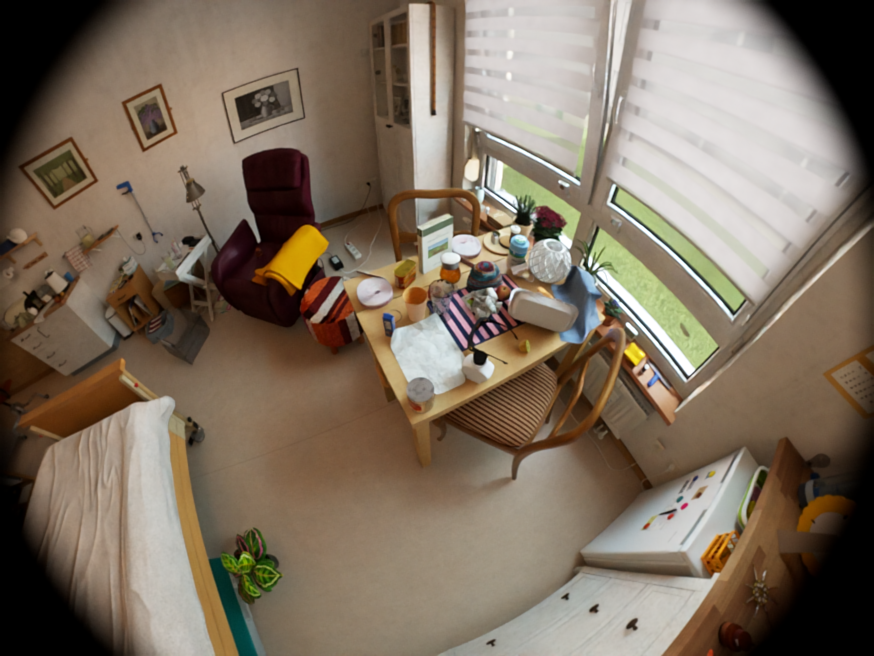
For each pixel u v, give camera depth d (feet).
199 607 1.742
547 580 3.345
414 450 5.039
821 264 1.144
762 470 1.592
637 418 3.870
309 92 5.871
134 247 5.623
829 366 1.097
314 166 7.705
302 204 5.676
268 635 2.456
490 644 2.180
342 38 4.984
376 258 8.258
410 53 4.106
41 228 3.129
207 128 4.985
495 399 3.918
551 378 4.133
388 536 4.025
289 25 4.045
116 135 3.394
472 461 4.896
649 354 4.071
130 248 5.536
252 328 6.744
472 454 4.978
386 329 3.464
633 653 0.954
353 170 8.458
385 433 5.236
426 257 4.063
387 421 5.386
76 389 2.294
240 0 2.969
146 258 6.138
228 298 6.122
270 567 2.839
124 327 6.184
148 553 1.675
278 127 6.204
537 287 4.106
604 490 4.303
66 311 4.062
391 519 4.227
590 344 4.530
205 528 3.573
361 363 6.170
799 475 1.238
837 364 1.026
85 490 1.849
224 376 5.847
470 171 6.413
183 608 1.549
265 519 3.977
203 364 6.017
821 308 1.119
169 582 1.642
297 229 6.115
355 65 5.820
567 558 3.567
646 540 2.250
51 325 3.854
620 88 2.482
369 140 7.929
